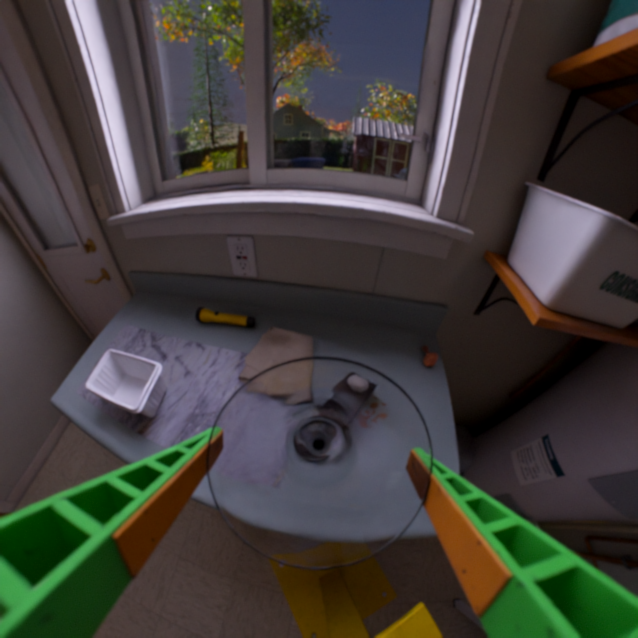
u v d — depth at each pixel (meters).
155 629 0.324
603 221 0.119
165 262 0.558
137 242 0.518
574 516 0.271
